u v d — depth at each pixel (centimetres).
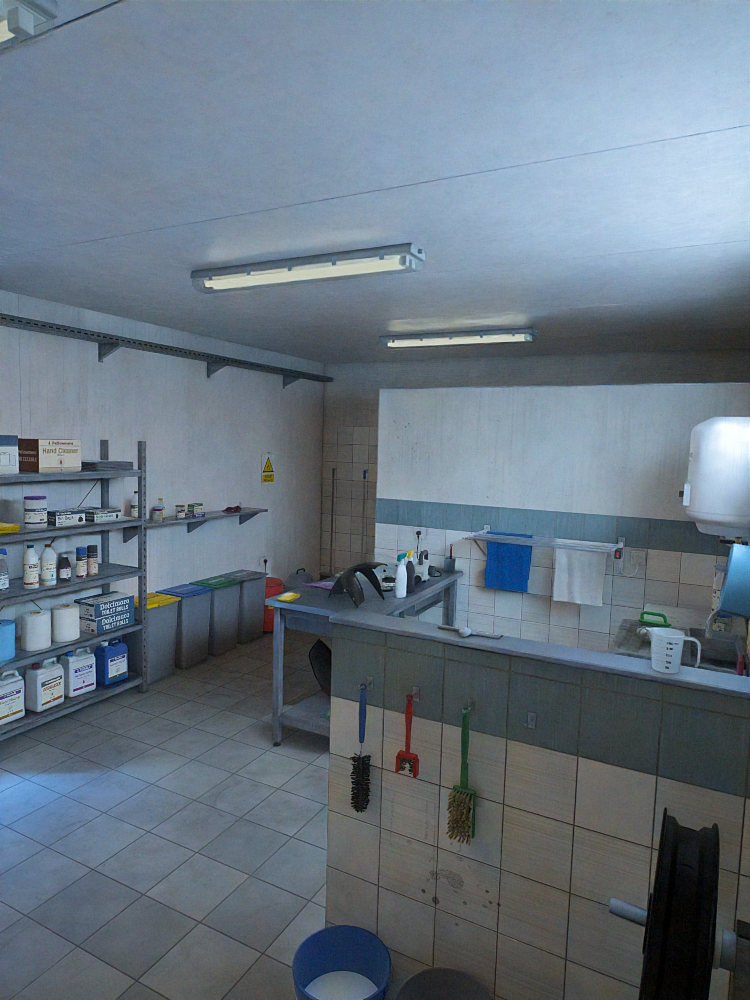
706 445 301.9
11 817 302.9
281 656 376.7
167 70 148.6
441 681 191.2
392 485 493.0
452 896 194.2
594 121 166.2
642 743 165.7
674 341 501.1
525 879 183.0
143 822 302.0
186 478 534.4
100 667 433.6
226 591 535.8
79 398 439.3
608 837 171.3
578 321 432.2
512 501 449.8
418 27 130.6
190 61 144.7
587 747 172.3
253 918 243.7
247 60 143.7
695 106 157.5
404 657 196.5
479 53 138.7
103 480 457.3
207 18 129.7
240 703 440.0
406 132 175.0
